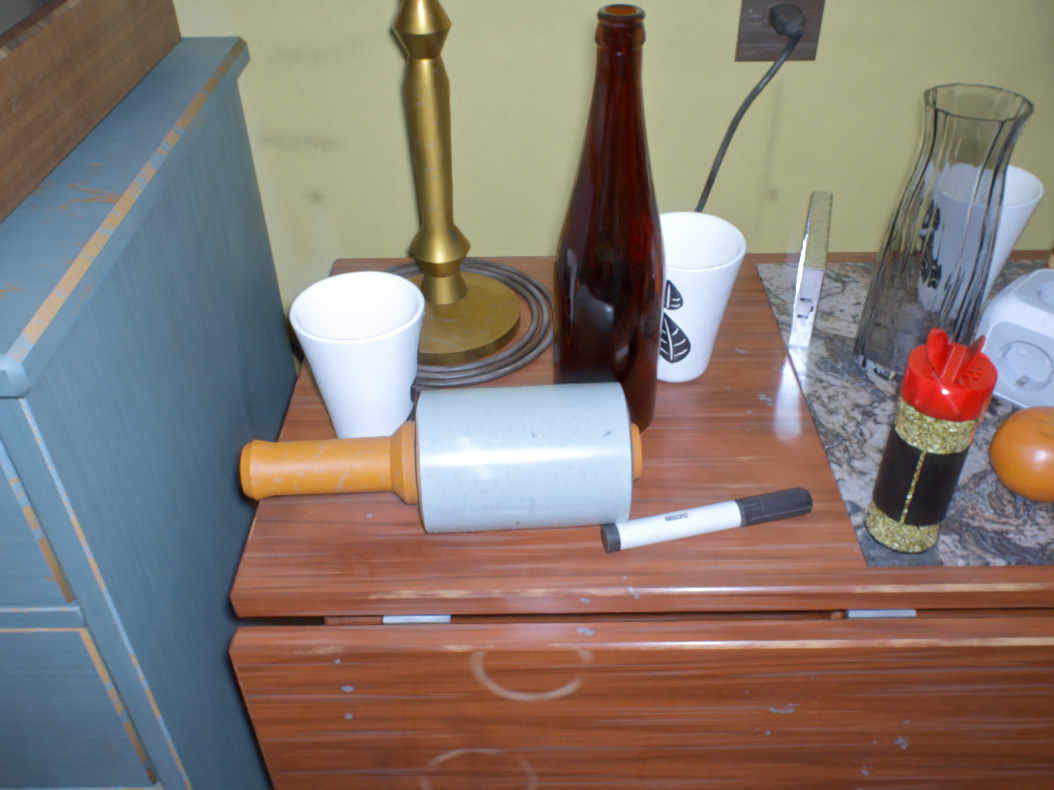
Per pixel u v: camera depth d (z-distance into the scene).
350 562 0.585
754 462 0.653
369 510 0.621
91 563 0.525
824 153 0.906
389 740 0.619
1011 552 0.582
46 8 0.542
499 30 0.835
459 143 0.898
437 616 0.577
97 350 0.533
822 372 0.728
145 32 0.650
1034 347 0.668
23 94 0.504
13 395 0.431
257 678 0.578
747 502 0.597
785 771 0.645
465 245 0.743
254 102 0.873
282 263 0.976
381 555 0.590
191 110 0.650
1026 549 0.584
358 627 0.575
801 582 0.569
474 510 0.561
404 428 0.581
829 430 0.674
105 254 0.510
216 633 0.724
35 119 0.515
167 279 0.636
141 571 0.588
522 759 0.634
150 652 0.600
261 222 0.858
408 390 0.634
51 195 0.546
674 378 0.716
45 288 0.466
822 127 0.891
